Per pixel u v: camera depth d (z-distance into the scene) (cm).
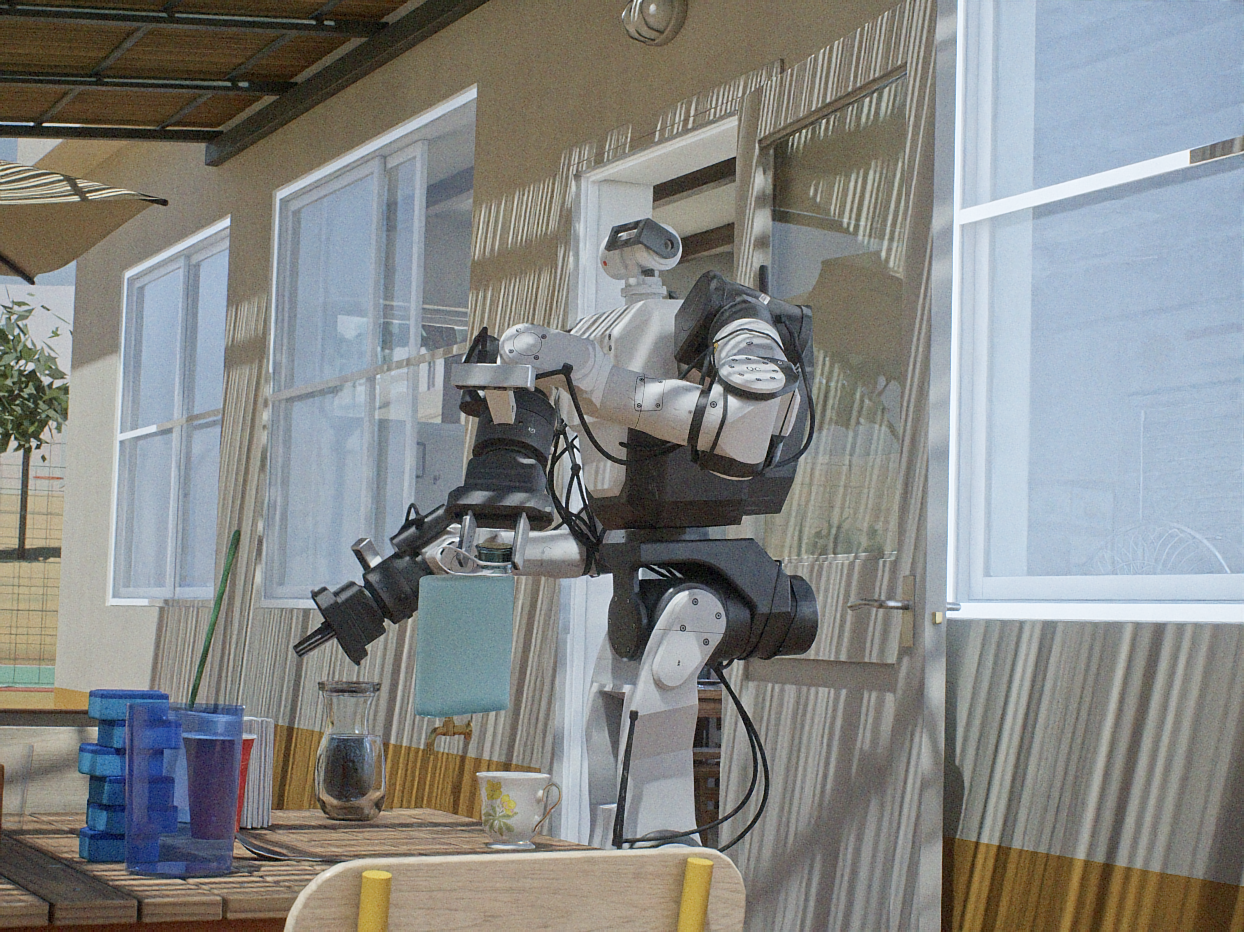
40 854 210.4
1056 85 368.6
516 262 562.0
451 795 578.2
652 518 287.3
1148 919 332.1
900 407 370.3
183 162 860.3
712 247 1091.6
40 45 669.9
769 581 296.2
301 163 726.4
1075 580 360.2
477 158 589.8
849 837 383.0
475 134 592.2
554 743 521.4
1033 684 360.9
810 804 399.5
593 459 294.4
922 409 362.4
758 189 438.3
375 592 308.8
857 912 378.3
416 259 646.1
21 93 736.1
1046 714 357.4
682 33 487.4
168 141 804.9
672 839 286.7
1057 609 358.9
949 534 387.2
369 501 665.8
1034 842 358.1
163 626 844.2
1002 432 376.0
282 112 732.4
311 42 689.3
